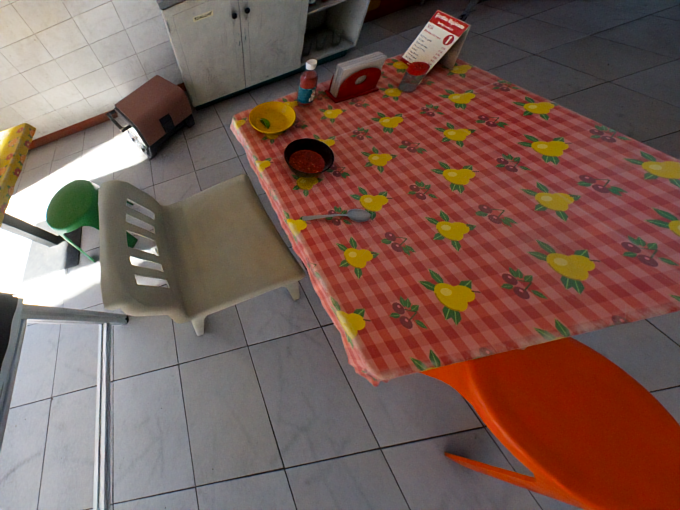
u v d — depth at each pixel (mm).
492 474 582
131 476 864
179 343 1065
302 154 630
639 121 1072
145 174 1748
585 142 478
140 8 1650
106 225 638
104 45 1788
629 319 336
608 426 443
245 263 797
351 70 653
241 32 1513
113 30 1721
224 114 1895
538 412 472
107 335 986
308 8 1567
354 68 649
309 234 522
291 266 746
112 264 566
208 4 1345
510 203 454
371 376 394
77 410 1025
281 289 1077
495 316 373
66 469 924
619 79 1203
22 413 1076
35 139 2324
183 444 875
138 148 1946
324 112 715
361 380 845
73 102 2100
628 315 338
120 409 986
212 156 1668
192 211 982
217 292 774
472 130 557
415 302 409
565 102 1211
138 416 957
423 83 676
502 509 636
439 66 695
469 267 416
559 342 514
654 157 434
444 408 759
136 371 1048
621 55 1273
